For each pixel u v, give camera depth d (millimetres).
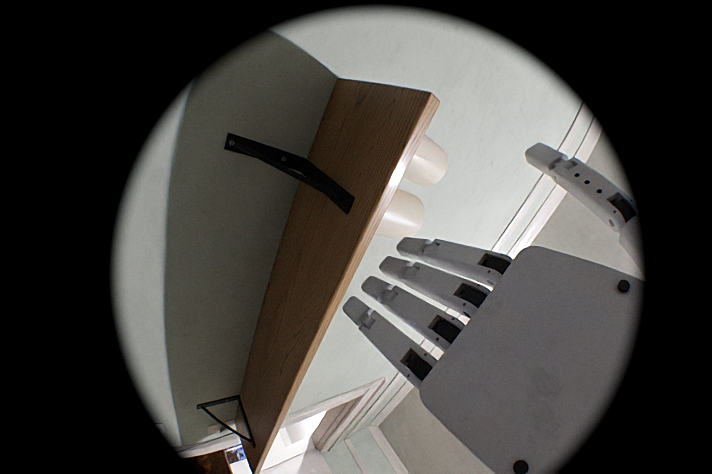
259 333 540
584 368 60
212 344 514
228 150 315
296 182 408
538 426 59
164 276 362
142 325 380
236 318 513
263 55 262
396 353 108
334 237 326
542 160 129
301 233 395
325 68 318
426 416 1839
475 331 85
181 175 296
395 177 260
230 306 484
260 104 302
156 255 335
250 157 339
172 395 526
